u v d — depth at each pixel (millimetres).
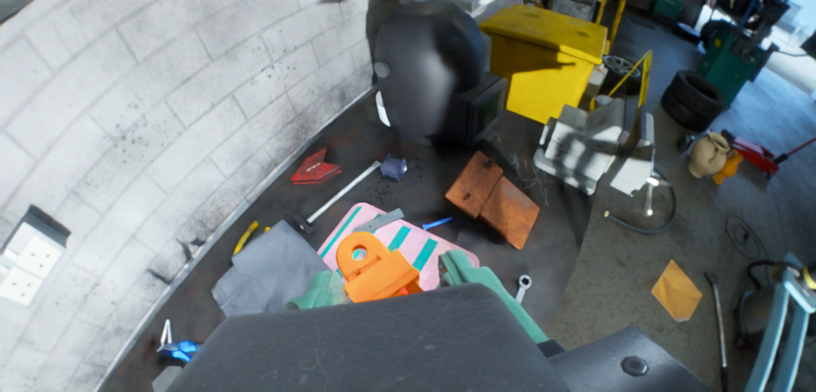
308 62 577
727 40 1476
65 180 252
